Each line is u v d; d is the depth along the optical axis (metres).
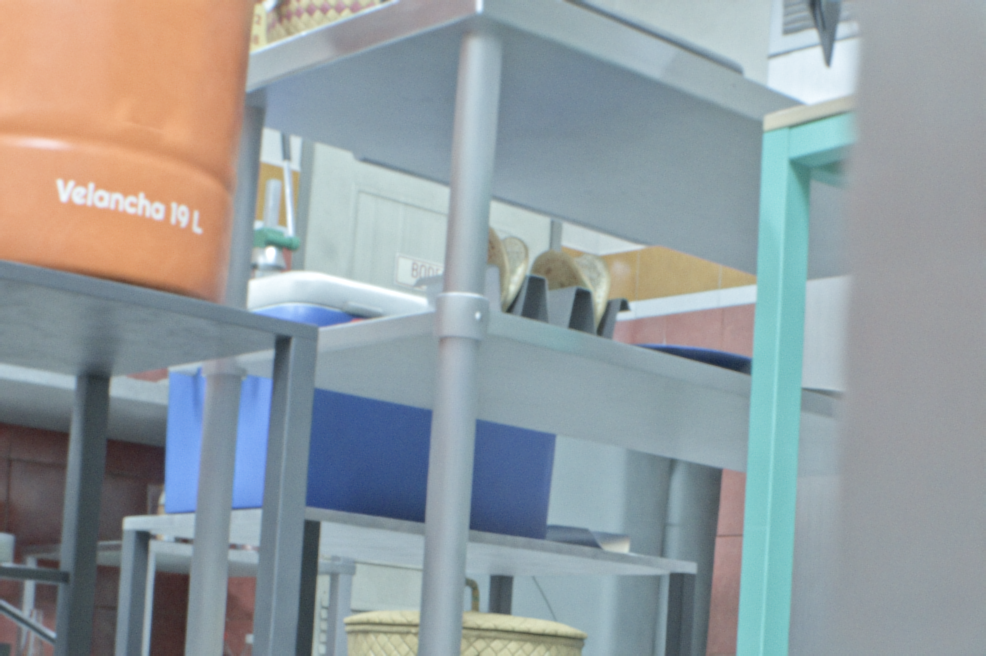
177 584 4.463
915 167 0.077
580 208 2.142
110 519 4.328
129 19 1.389
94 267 1.380
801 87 4.076
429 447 2.267
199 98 1.442
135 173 1.397
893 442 0.077
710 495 4.343
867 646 0.078
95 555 1.726
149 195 1.407
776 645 1.629
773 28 4.146
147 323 1.461
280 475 1.492
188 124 1.433
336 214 4.766
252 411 2.174
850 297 0.079
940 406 0.076
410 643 1.682
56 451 4.222
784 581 1.634
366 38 1.633
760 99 1.781
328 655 4.106
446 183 2.121
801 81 4.077
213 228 1.477
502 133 1.868
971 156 0.075
